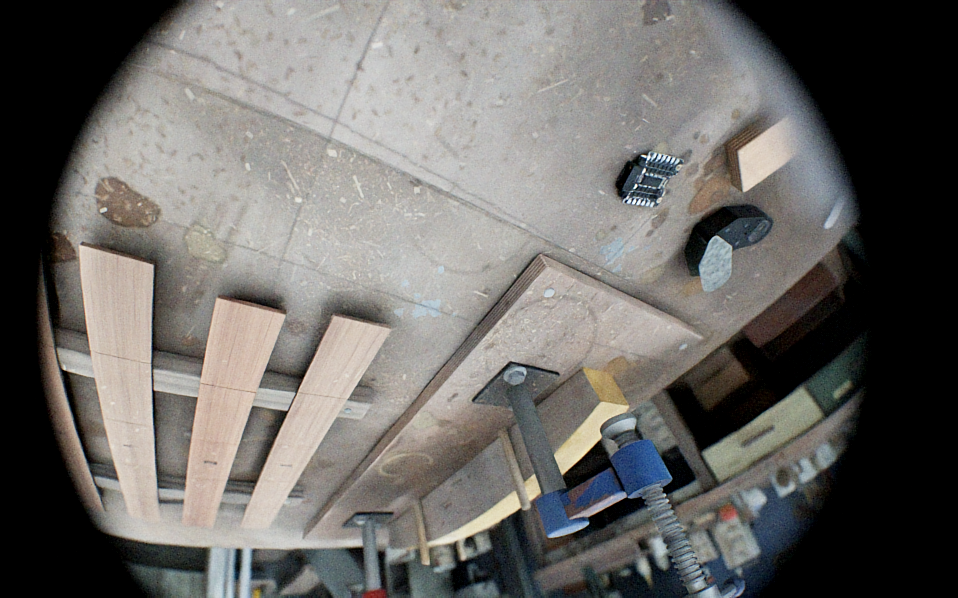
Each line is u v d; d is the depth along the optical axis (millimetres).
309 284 263
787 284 405
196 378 278
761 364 2018
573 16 174
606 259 308
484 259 280
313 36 159
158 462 395
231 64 158
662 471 237
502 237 269
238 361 269
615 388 399
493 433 464
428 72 182
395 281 278
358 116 191
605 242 294
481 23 170
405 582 4022
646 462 242
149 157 177
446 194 236
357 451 464
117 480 377
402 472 496
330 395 323
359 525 618
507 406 408
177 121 169
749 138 234
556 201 256
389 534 656
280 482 433
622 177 251
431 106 195
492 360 348
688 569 201
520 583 2162
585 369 392
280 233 229
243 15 145
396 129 200
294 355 312
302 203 219
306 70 169
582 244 290
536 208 257
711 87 213
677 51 194
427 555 530
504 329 318
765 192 289
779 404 1305
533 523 2227
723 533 1772
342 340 276
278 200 214
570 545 1956
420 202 235
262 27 151
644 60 196
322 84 175
